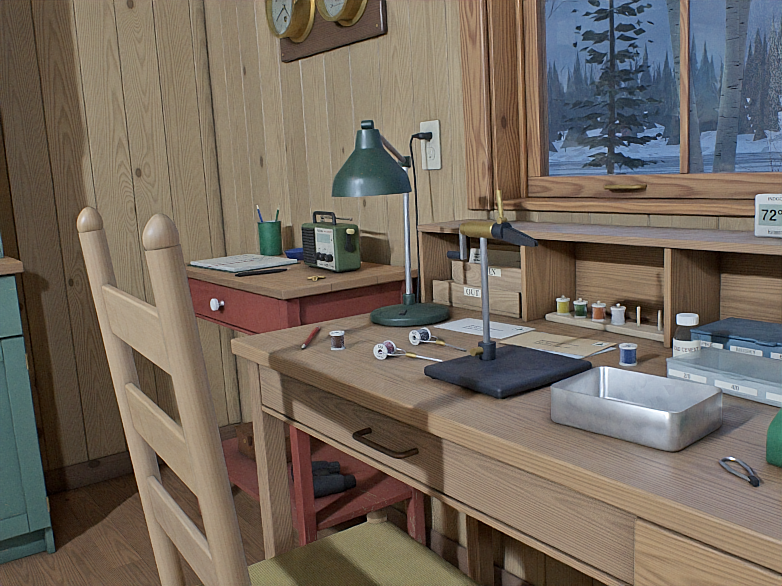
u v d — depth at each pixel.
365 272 1.901
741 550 0.618
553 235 1.334
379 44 1.947
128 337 0.941
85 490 2.659
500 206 1.042
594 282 1.453
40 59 2.476
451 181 1.798
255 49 2.496
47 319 2.577
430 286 1.672
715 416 0.821
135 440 1.068
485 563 1.791
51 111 2.513
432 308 1.487
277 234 2.375
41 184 2.520
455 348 1.255
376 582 1.148
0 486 2.105
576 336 1.288
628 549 0.743
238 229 2.806
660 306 1.340
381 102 1.980
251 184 2.668
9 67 2.426
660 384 0.891
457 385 1.050
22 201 2.492
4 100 2.428
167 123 2.743
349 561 1.214
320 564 1.209
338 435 1.182
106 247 1.021
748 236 1.122
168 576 1.116
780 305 1.163
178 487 2.644
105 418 2.728
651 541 0.694
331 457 2.260
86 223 0.999
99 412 2.713
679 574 0.674
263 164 2.568
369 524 1.335
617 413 0.813
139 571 2.091
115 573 2.086
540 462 0.796
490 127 1.661
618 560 0.755
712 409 0.814
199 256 2.868
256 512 2.418
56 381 2.616
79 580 2.059
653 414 0.781
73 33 2.526
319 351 1.287
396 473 1.063
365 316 1.559
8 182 2.464
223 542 0.775
